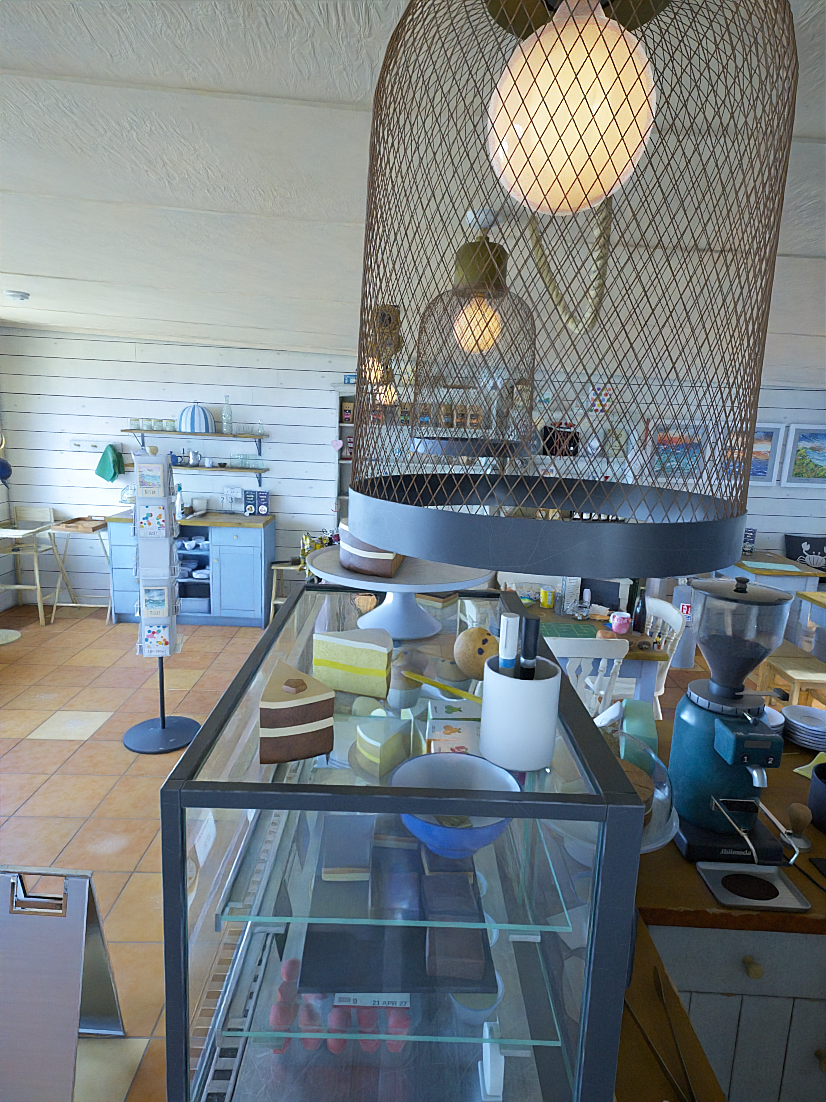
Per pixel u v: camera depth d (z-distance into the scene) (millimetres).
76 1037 1662
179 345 5335
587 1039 622
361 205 1517
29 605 5753
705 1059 949
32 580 5735
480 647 814
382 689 769
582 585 3618
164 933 597
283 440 5495
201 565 5702
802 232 1506
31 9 855
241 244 1984
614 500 637
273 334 4476
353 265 2146
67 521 5356
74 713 3820
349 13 798
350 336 4166
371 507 446
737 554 440
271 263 2216
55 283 3050
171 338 5295
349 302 2886
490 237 1675
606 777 615
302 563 3924
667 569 392
